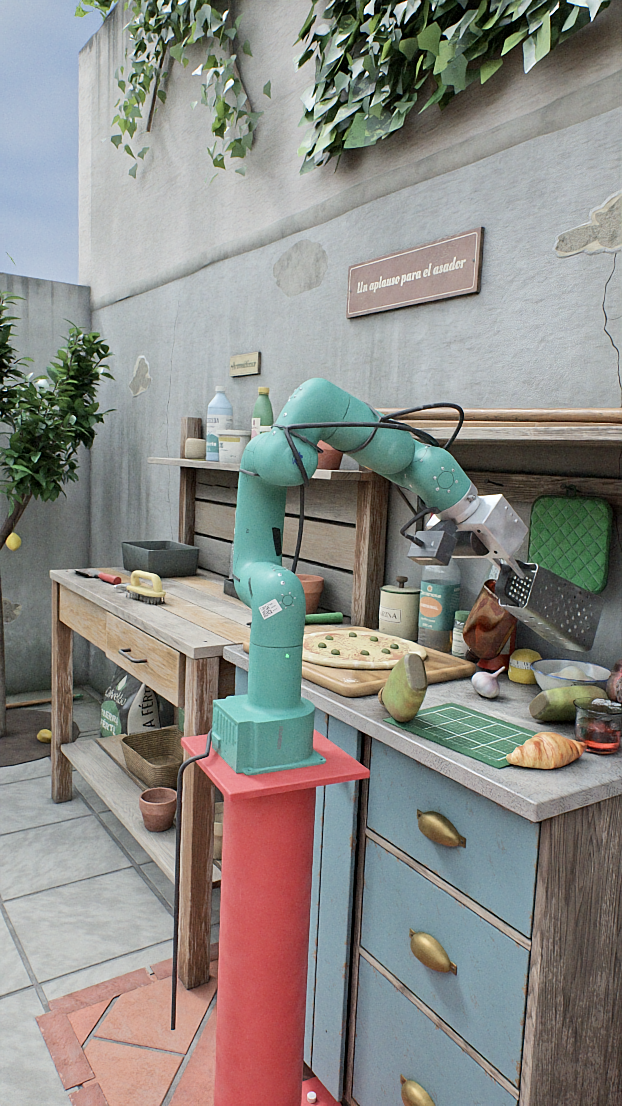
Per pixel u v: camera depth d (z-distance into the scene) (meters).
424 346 1.916
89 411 3.223
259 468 1.131
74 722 3.643
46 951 2.010
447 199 1.834
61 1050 1.686
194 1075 1.636
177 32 2.827
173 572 2.719
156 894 2.288
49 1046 1.695
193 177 2.945
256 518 1.213
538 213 1.615
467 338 1.794
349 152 2.136
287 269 2.424
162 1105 1.563
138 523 3.550
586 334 1.527
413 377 1.953
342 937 1.447
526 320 1.650
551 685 1.420
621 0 1.441
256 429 2.370
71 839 2.577
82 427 3.448
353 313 2.131
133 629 2.090
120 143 3.227
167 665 1.905
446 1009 1.247
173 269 3.117
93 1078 1.618
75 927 2.113
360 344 2.129
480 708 1.398
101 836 2.605
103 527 3.954
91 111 3.875
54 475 3.073
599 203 1.495
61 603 2.715
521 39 1.634
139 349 3.468
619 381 1.470
